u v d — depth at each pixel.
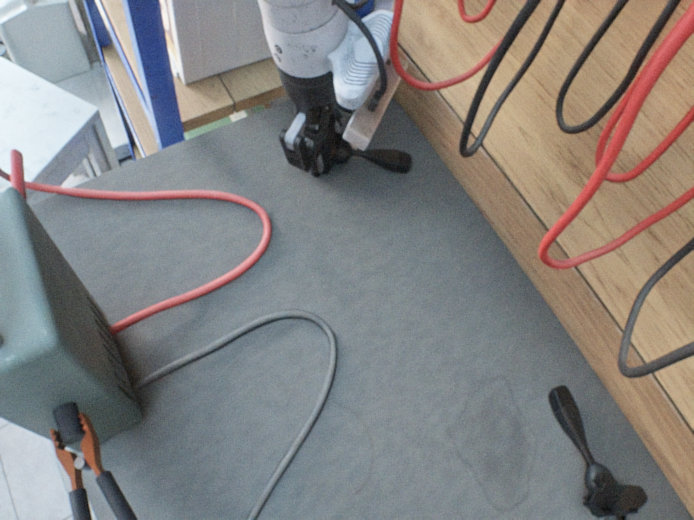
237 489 0.408
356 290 0.517
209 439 0.423
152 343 0.453
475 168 0.572
